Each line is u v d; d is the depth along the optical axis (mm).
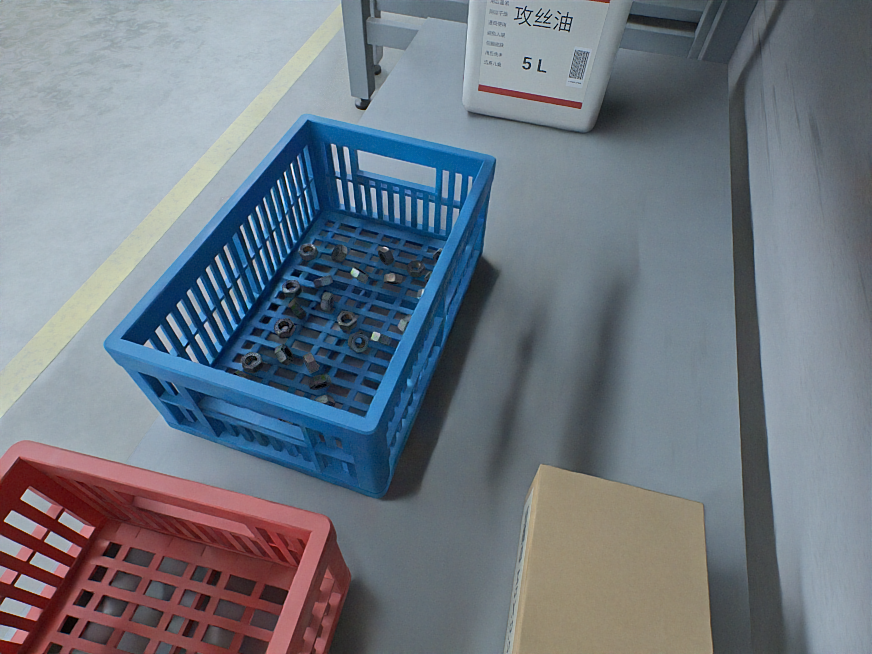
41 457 321
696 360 523
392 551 412
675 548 351
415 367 436
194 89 1146
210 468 448
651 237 623
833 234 485
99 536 403
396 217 634
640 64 853
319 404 345
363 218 611
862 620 339
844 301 441
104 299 807
